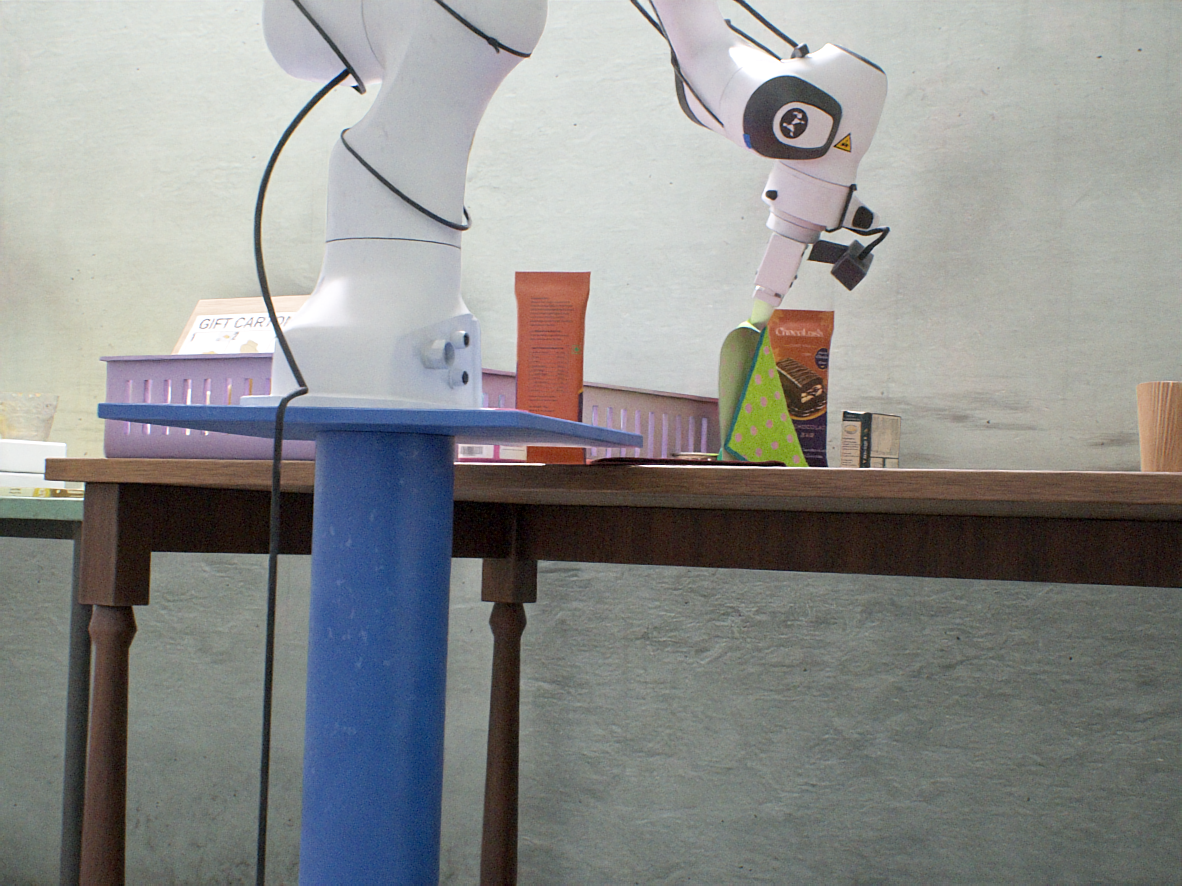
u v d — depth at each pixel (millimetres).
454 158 1840
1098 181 2559
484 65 1812
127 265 3450
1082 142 2573
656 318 2892
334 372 1736
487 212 3058
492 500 2668
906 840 2655
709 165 2858
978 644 2615
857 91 2367
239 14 3342
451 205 1842
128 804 3393
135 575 2352
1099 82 2565
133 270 3442
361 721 1800
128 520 2344
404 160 1817
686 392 2861
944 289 2662
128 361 2354
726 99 2352
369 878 1795
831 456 2737
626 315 2919
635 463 1940
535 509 2880
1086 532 2455
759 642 2782
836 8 2764
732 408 2458
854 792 2697
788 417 2490
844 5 2758
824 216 2409
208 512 2460
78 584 2568
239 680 3274
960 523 2541
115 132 3480
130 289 3444
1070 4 2590
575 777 2930
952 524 2547
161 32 3435
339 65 1870
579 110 2979
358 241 1820
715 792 2808
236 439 2260
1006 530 2509
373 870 1796
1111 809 2513
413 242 1818
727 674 2806
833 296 2747
